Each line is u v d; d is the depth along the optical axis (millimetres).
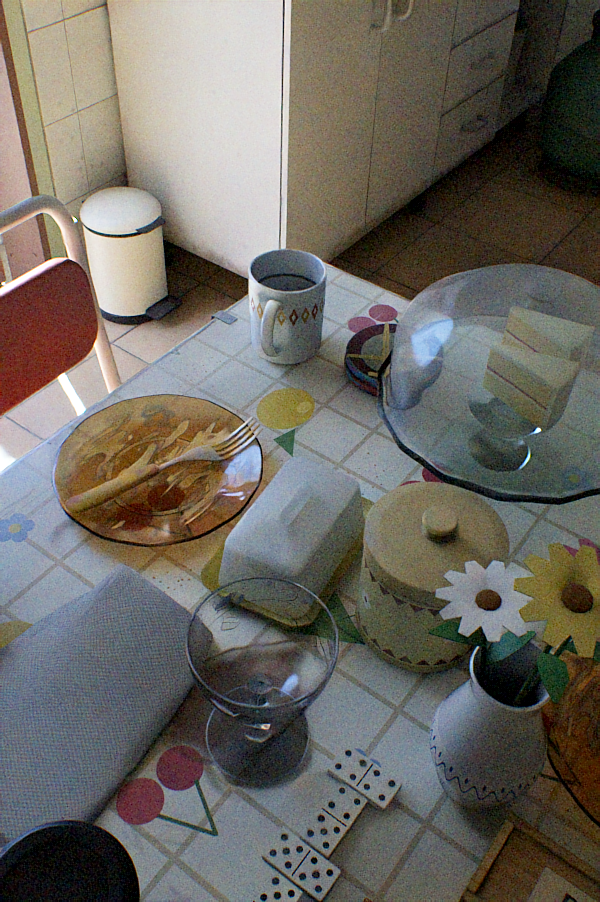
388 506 660
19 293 929
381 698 668
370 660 691
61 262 963
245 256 2130
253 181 1975
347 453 851
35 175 2018
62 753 614
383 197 2315
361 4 1848
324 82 1865
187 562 753
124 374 2088
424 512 656
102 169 2168
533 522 796
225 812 604
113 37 1988
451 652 668
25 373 973
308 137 1908
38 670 643
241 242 2111
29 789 595
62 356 1009
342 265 2438
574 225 2623
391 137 2206
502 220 2631
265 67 1779
